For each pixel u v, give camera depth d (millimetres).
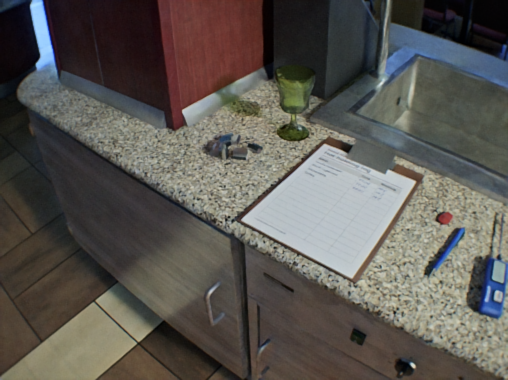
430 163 771
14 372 1301
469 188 731
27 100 1121
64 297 1613
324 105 988
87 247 1496
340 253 617
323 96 1002
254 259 748
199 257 848
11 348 1387
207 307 849
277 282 738
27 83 1219
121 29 852
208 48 893
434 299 541
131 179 870
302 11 901
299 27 933
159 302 1228
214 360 1399
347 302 633
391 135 851
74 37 1015
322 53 933
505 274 539
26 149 2546
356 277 581
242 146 857
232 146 858
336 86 1033
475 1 2936
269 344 926
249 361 1092
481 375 503
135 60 880
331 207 698
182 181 773
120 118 974
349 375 766
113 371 1351
